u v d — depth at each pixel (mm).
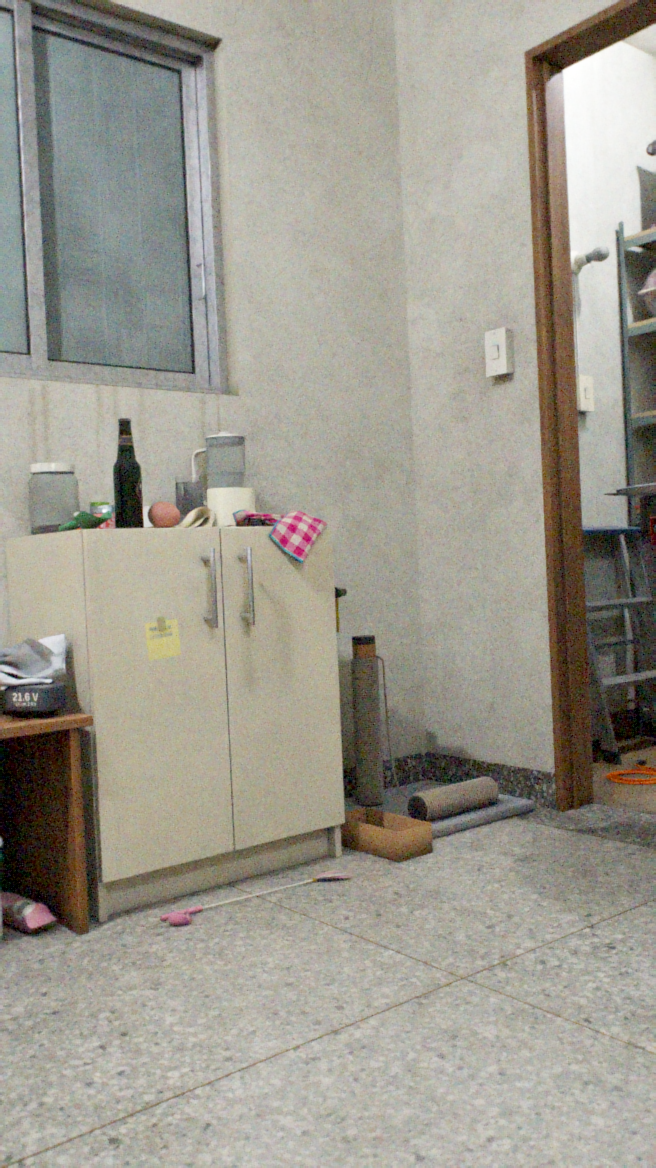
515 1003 1585
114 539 2047
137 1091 1368
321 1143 1226
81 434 2462
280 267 2841
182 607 2141
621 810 2730
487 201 2868
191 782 2146
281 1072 1402
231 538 2220
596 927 1890
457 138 2947
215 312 2765
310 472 2893
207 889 2216
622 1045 1435
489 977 1687
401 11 3104
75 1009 1634
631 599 3595
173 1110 1316
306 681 2340
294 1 2890
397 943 1855
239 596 2230
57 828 2026
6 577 2340
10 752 2202
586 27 2579
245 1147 1224
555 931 1879
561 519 2754
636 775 3145
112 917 2063
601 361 3740
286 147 2862
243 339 2760
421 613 3146
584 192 3697
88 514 2090
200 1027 1550
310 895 2145
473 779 2722
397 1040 1480
